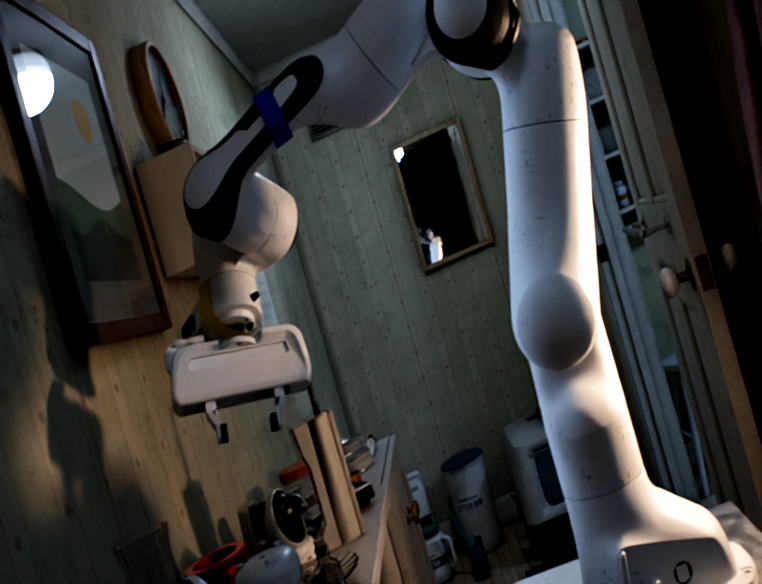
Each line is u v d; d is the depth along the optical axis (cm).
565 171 93.2
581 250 91.8
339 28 374.4
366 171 382.8
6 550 88.7
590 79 343.9
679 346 219.8
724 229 182.6
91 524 109.3
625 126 204.4
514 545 353.3
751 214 166.3
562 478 98.4
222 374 105.8
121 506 119.9
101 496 114.5
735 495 187.7
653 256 218.8
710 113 172.5
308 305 367.6
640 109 169.5
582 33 344.2
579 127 94.2
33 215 117.9
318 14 345.5
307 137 383.5
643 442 326.5
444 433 383.6
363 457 198.3
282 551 94.9
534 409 381.8
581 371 100.0
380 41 99.1
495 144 380.2
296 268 362.6
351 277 384.0
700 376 189.8
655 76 152.6
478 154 380.6
